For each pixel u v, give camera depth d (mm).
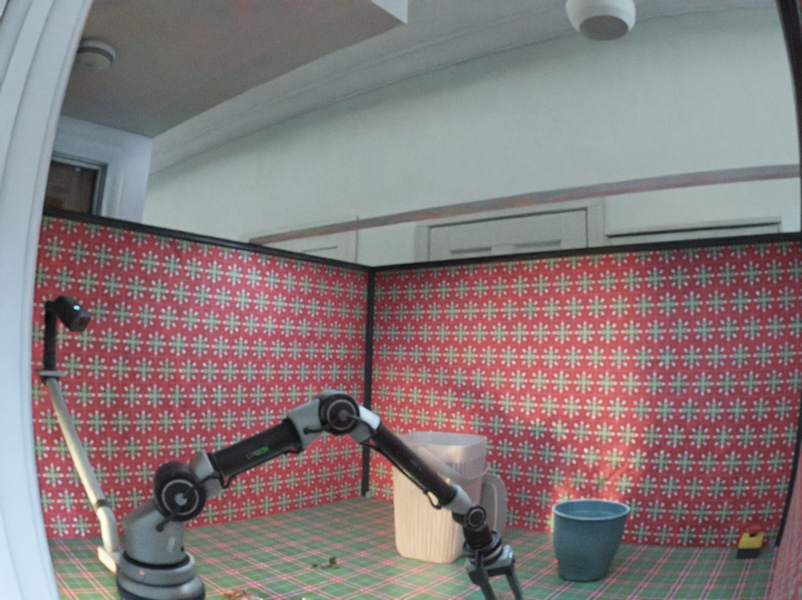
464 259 1782
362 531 1538
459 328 1790
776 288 1186
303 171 3610
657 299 1401
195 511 704
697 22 2106
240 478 1571
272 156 3836
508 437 1638
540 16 2549
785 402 1132
